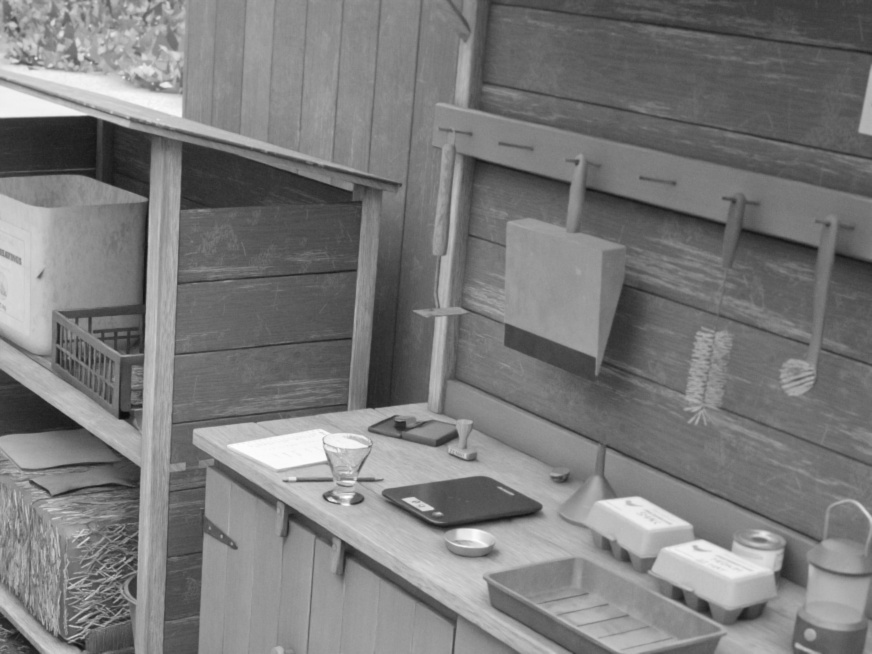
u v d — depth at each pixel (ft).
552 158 9.515
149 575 11.396
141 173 14.394
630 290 9.312
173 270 10.772
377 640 8.945
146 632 11.526
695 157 8.773
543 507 9.327
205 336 11.039
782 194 8.079
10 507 13.978
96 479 13.856
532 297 9.441
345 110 12.382
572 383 9.837
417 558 8.539
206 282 10.924
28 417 15.373
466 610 8.080
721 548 8.187
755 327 8.565
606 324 9.011
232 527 10.241
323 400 11.623
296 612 9.672
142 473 11.259
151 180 10.644
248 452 9.949
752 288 8.530
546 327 9.384
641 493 9.342
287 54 13.000
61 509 13.366
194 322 10.970
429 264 11.682
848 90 7.870
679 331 9.016
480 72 10.232
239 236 10.928
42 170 14.713
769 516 8.607
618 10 9.149
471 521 9.006
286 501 9.480
